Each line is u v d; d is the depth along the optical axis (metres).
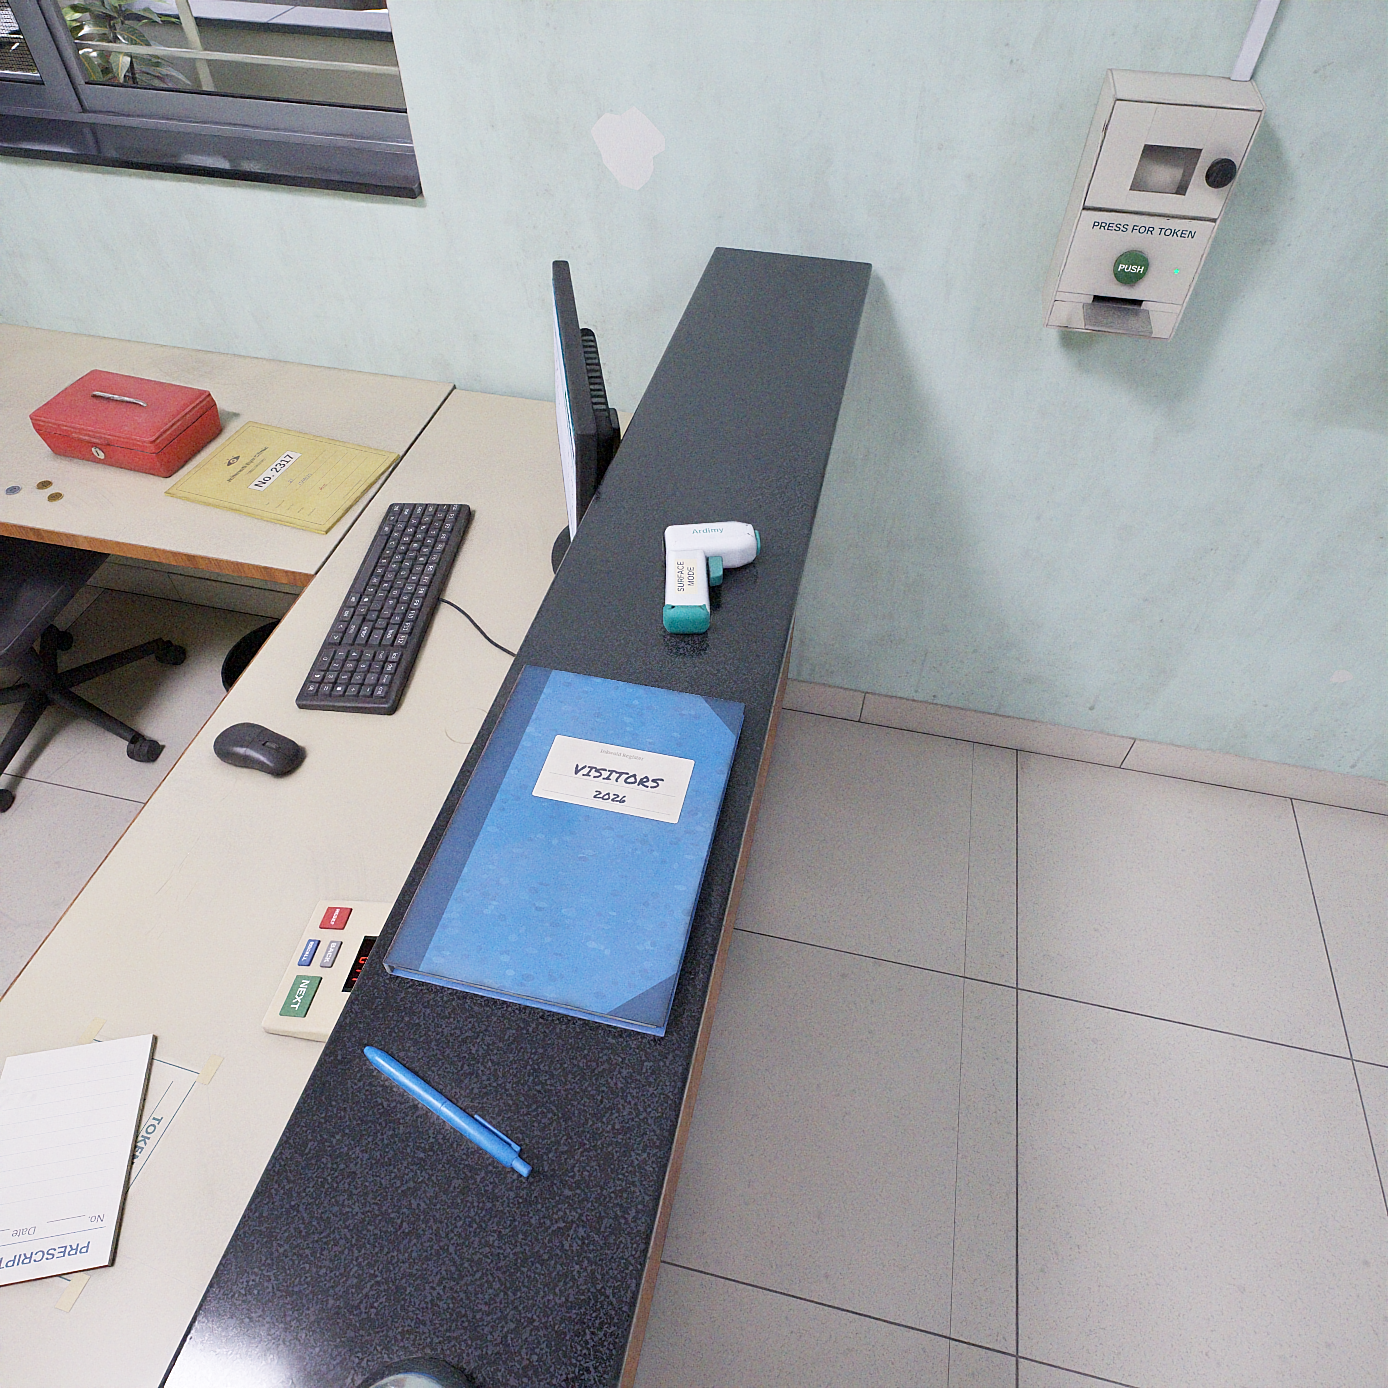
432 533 1.478
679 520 1.032
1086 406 1.570
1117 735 2.104
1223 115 1.148
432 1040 0.651
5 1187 0.872
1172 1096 1.684
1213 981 1.828
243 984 1.012
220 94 1.667
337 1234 0.572
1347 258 1.327
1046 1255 1.518
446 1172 0.596
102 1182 0.875
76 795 2.097
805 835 2.042
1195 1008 1.792
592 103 1.400
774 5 1.262
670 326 1.633
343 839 1.134
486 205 1.549
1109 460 1.631
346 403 1.766
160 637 2.424
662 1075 0.637
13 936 1.871
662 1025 0.641
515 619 1.387
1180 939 1.886
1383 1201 1.574
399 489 1.592
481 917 0.693
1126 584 1.810
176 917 1.064
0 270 1.866
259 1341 0.536
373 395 1.785
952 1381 1.407
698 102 1.368
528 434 1.703
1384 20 1.135
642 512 1.041
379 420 1.730
